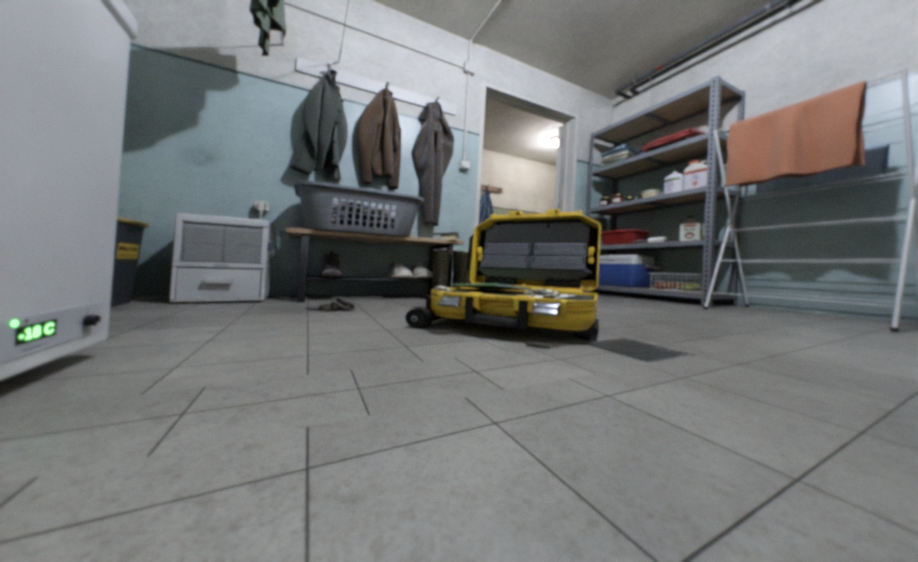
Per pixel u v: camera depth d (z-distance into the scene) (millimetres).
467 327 954
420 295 1949
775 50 1849
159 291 1434
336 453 300
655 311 1507
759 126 1506
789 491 267
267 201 1625
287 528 214
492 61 2253
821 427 384
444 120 1989
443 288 986
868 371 626
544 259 1155
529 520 227
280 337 754
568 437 342
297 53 1682
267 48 1278
